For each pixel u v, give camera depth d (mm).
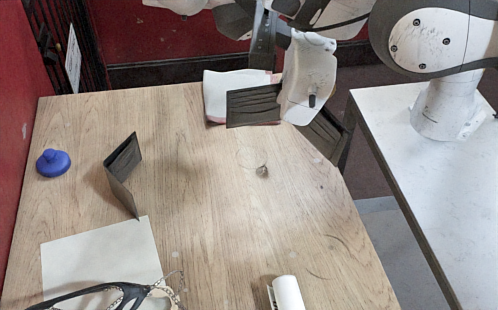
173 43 2516
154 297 830
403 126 1309
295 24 540
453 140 1266
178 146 1094
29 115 1127
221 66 2655
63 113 1173
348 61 2795
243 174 1034
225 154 1077
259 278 857
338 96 2631
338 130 636
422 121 1271
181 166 1050
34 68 1219
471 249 1034
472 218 1091
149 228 932
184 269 869
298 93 546
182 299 828
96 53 2346
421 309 1417
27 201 980
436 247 1036
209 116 1137
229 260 882
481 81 2725
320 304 823
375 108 1363
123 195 930
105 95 1223
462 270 998
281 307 782
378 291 841
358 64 2826
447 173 1188
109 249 898
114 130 1131
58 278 856
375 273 866
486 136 1282
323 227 936
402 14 401
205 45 2559
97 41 2377
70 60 1705
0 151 920
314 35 591
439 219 1089
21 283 850
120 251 895
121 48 2484
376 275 863
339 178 1027
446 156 1229
